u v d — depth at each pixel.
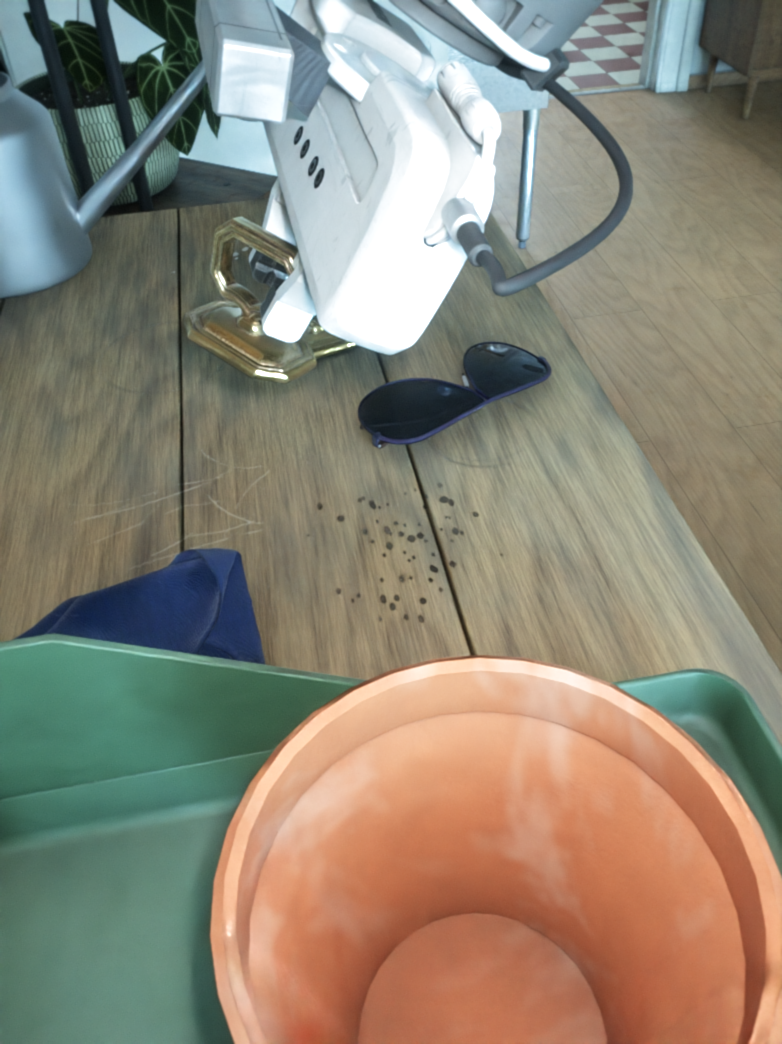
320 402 0.595
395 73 0.352
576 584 0.466
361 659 0.435
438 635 0.444
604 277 2.465
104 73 1.079
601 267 2.508
